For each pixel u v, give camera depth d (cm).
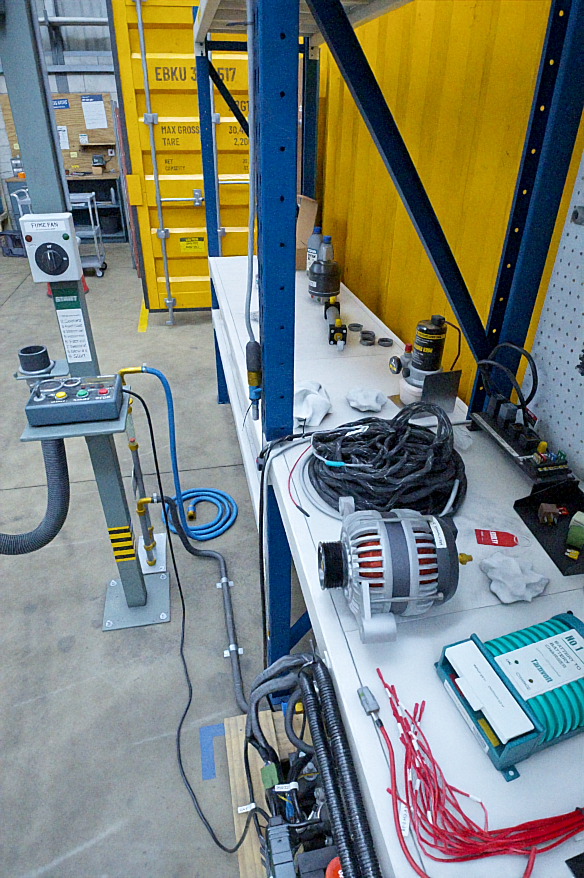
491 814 51.4
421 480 86.8
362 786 56.6
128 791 141.3
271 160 82.2
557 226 117.6
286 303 95.7
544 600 75.4
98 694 165.9
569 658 60.0
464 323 113.6
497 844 48.1
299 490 97.1
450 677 62.3
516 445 103.7
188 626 189.5
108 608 194.7
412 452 103.1
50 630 186.4
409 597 65.2
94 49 684.4
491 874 46.9
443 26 148.4
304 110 257.9
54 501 162.4
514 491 97.6
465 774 54.8
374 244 227.6
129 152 378.2
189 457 283.0
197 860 127.7
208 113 249.2
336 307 197.9
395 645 68.8
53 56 665.2
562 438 106.2
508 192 133.5
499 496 96.3
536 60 112.2
